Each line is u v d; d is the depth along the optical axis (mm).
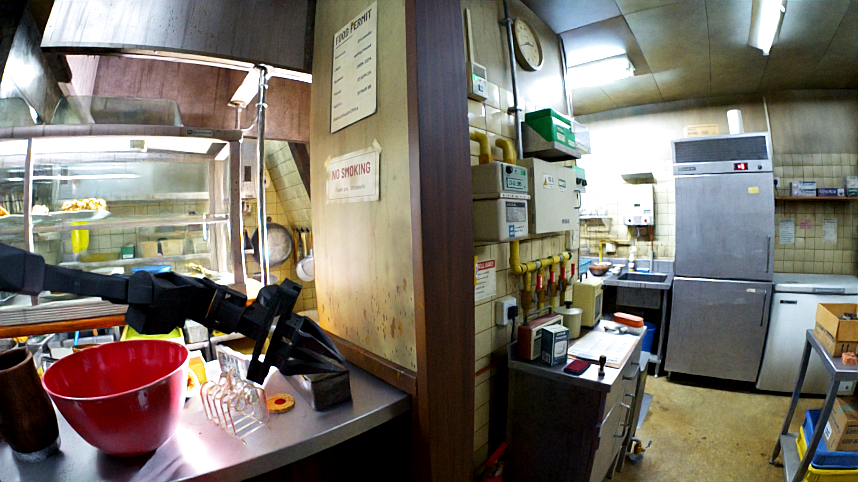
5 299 398
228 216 817
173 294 307
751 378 1601
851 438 472
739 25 1127
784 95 1670
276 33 836
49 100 1132
